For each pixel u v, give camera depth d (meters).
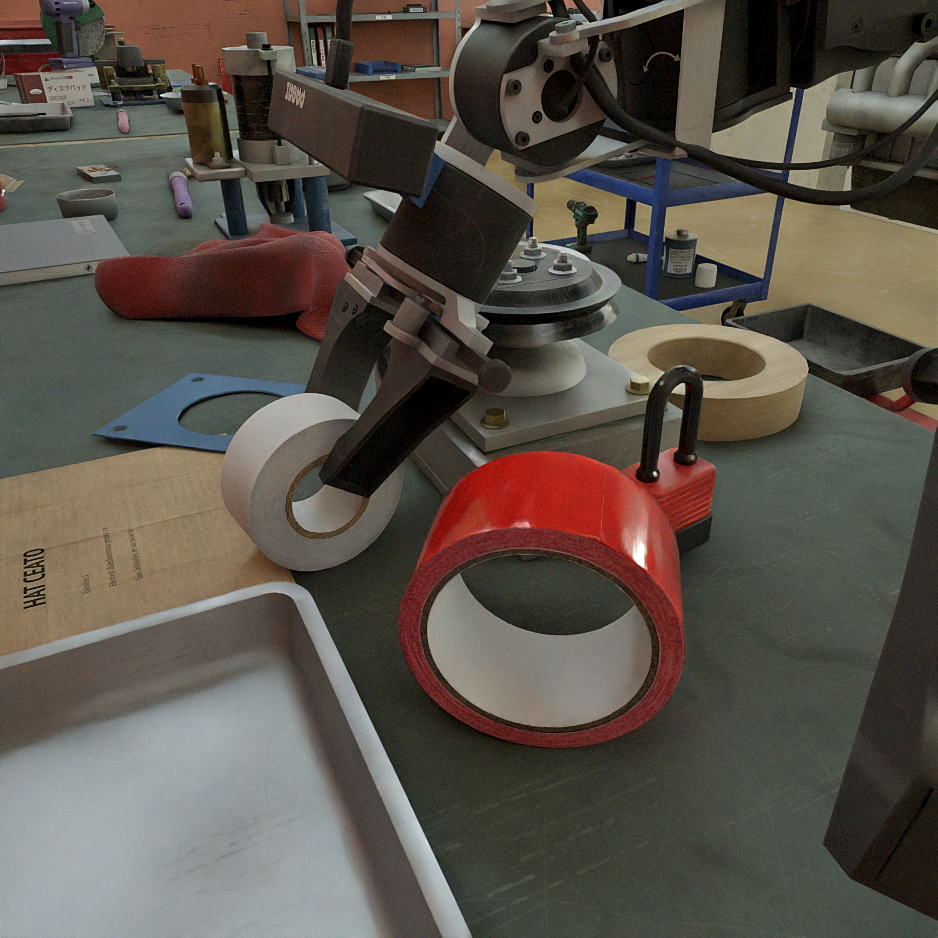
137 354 0.666
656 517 0.301
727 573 0.407
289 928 0.255
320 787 0.299
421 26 6.497
